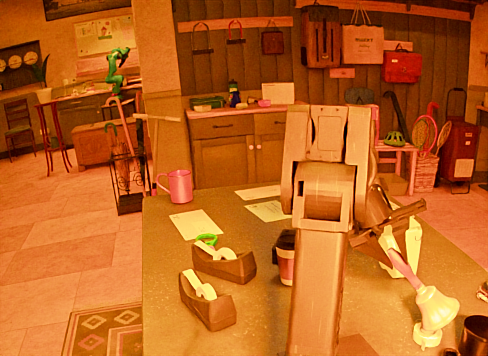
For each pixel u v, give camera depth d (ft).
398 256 2.446
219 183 11.177
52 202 14.182
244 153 10.783
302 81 10.942
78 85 20.638
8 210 14.199
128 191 12.641
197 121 10.152
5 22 18.022
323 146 1.472
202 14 9.645
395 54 10.236
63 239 11.400
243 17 9.787
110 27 19.097
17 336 7.952
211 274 3.614
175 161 11.602
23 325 8.230
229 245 4.049
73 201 13.953
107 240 10.998
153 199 5.280
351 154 1.372
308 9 9.249
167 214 4.820
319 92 11.158
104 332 7.752
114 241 10.900
